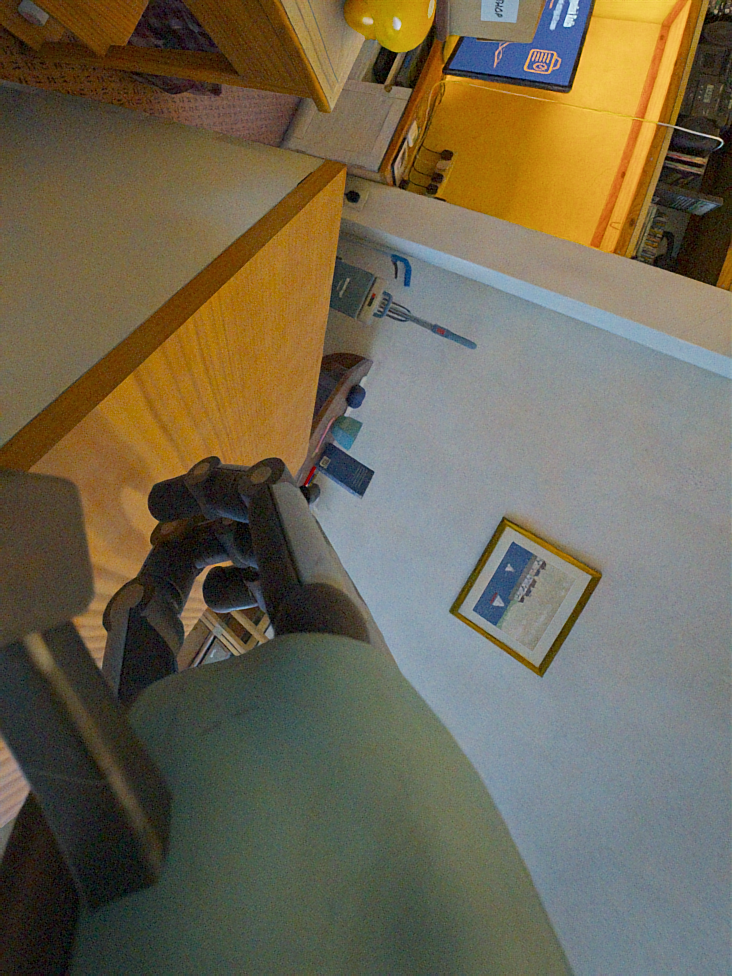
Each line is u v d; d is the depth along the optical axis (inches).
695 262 45.74
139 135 16.84
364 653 2.19
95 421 7.22
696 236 47.73
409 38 12.60
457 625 50.81
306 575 2.90
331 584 2.86
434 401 60.99
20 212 12.87
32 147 17.25
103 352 8.07
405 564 56.59
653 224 47.38
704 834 35.22
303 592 2.75
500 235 50.82
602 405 49.68
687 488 42.37
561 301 48.10
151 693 2.27
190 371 9.51
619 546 44.34
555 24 51.21
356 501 62.73
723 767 35.38
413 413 62.07
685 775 36.28
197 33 35.85
